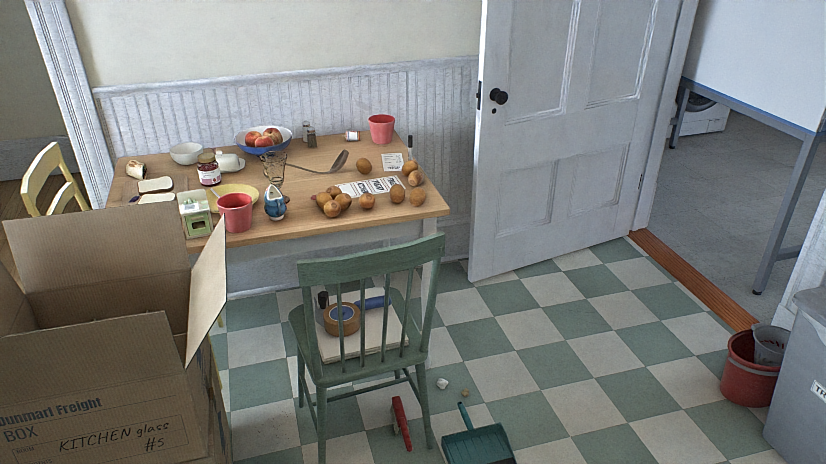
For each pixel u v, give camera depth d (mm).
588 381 2405
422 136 2757
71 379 1387
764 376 2202
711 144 4337
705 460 2098
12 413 1402
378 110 2635
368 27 2455
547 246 3059
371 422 2236
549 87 2608
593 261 3109
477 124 2540
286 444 2157
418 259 1608
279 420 2248
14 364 1312
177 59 2318
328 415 2265
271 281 2902
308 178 2250
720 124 4476
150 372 1440
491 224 2816
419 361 1884
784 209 2642
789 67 2495
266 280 2891
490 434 2184
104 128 2365
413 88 2631
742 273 3017
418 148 2782
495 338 2618
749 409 2288
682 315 2746
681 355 2529
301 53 2432
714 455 2115
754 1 2601
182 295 1866
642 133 2978
